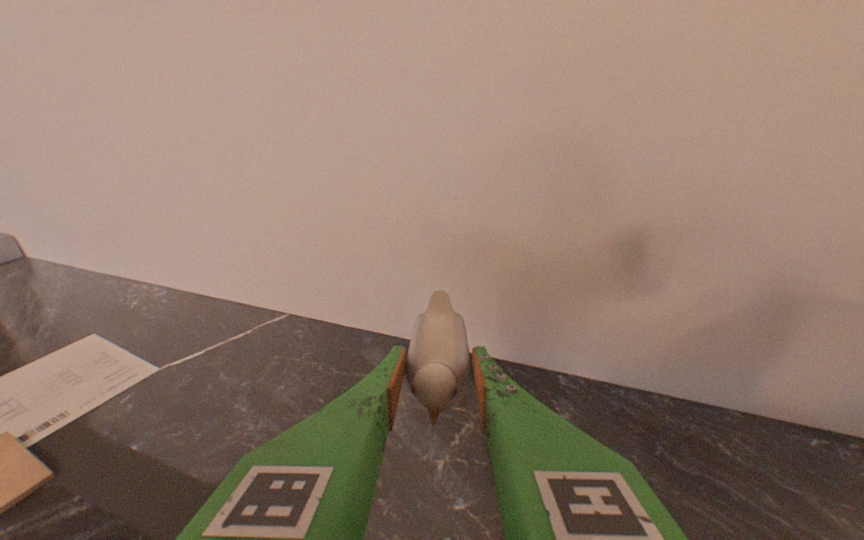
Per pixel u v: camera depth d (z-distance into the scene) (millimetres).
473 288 315
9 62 405
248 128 329
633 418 274
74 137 419
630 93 220
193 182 381
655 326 273
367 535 207
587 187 250
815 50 186
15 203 525
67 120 411
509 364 330
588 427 268
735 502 218
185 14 304
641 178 237
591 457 67
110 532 212
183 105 344
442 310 143
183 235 422
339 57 273
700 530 205
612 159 238
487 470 240
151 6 312
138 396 307
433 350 132
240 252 400
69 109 402
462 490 229
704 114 212
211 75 320
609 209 251
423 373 116
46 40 372
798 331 241
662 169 230
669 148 225
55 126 423
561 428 78
